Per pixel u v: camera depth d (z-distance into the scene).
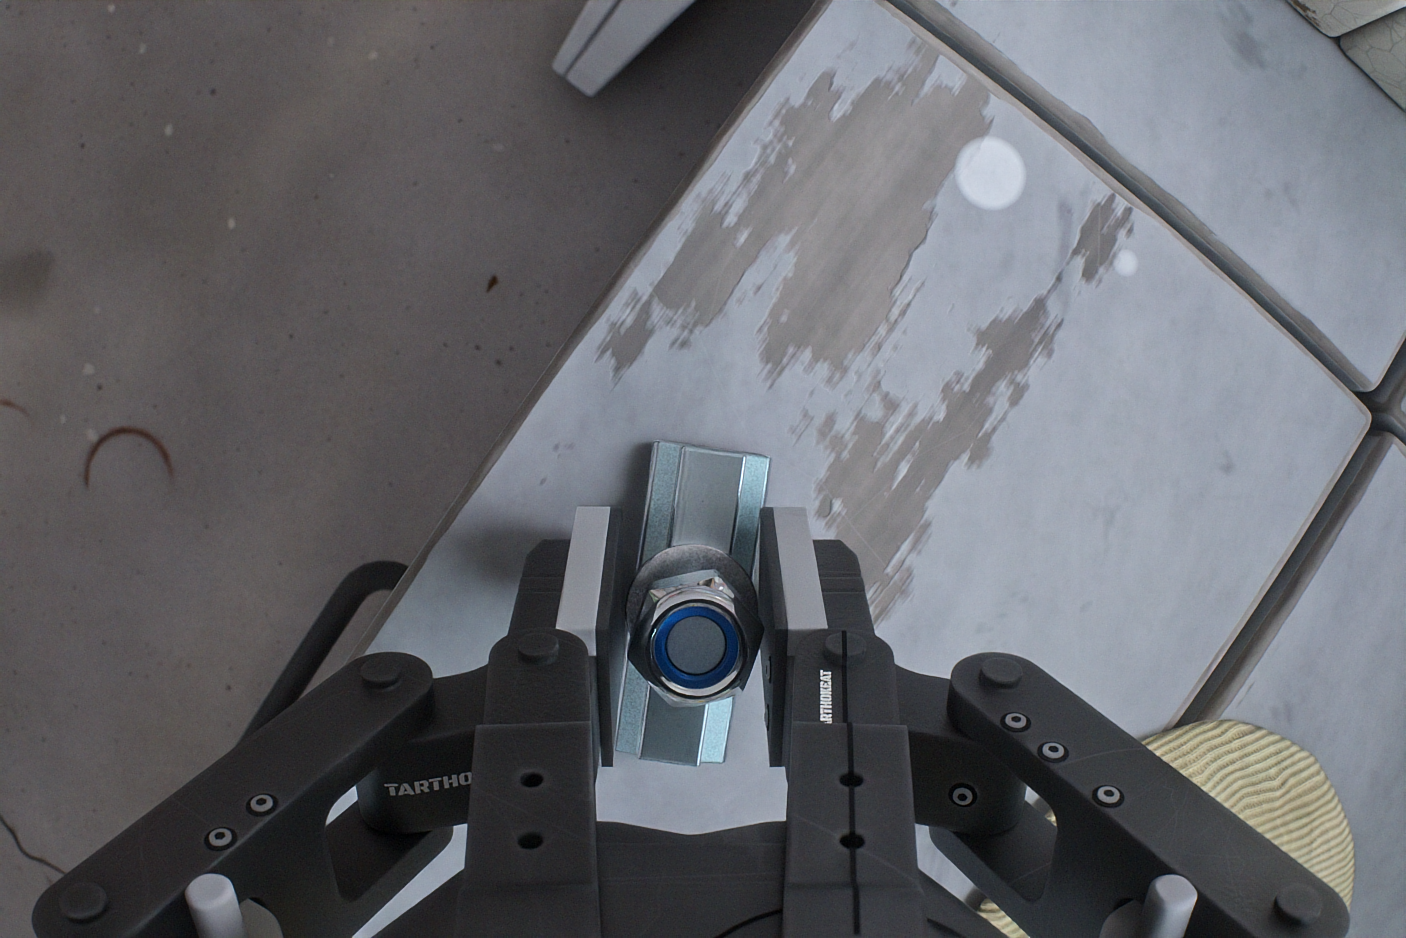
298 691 0.388
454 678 0.152
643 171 0.942
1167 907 0.108
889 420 0.199
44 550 0.956
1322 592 0.203
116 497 0.953
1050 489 0.200
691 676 0.170
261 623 0.965
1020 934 0.203
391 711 0.138
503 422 0.956
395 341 0.949
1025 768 0.131
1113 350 0.199
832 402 0.198
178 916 0.109
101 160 0.929
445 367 0.951
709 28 0.933
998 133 0.195
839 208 0.196
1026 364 0.198
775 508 0.186
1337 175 0.197
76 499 0.953
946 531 0.201
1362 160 0.197
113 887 0.109
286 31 0.924
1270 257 0.198
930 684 0.151
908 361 0.198
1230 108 0.195
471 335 0.950
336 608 0.384
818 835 0.112
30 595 0.959
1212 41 0.194
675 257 0.196
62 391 0.945
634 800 0.203
